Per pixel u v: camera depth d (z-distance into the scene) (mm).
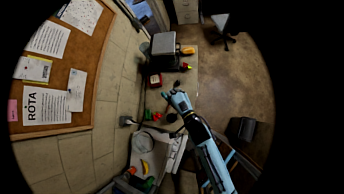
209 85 1246
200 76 1311
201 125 281
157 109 818
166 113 765
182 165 1512
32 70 157
